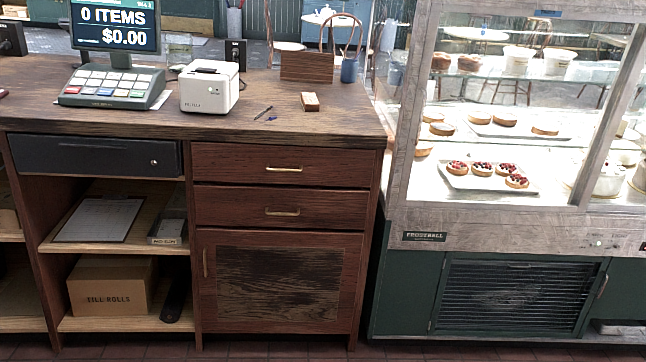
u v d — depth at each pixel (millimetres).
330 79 1826
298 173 1413
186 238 1615
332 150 1384
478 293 1751
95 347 1742
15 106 1348
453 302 1765
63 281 1702
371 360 1781
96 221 1660
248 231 1499
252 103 1546
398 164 1424
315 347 1815
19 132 1313
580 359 1876
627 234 1602
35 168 1351
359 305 1700
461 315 1753
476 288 1739
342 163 1407
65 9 6453
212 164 1381
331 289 1631
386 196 1523
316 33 6783
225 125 1348
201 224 1475
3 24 1757
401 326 1742
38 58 1818
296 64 1800
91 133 1315
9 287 1828
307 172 1413
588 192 1522
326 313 1681
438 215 1520
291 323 1693
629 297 1740
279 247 1535
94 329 1685
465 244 1581
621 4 1247
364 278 1644
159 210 1762
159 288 1887
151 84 1452
